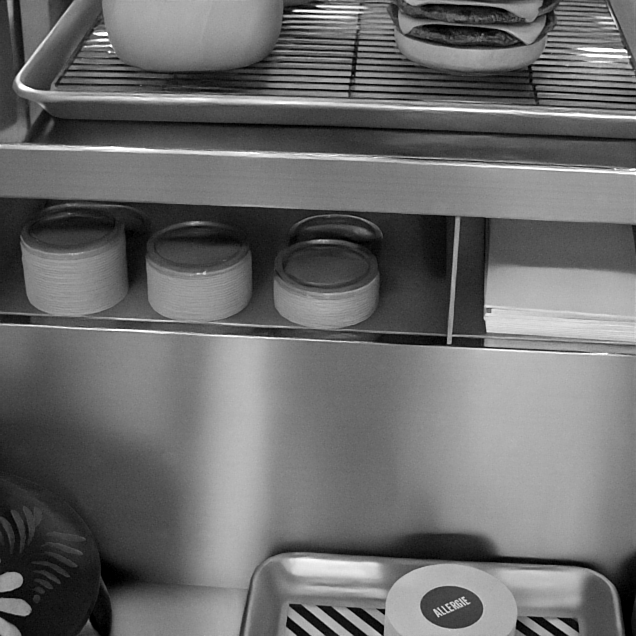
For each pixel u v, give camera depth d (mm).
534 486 846
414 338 803
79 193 763
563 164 731
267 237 914
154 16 764
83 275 810
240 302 825
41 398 842
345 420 831
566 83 837
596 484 841
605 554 871
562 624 849
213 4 761
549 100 768
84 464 867
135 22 769
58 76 794
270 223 932
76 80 835
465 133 766
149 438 851
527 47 793
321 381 817
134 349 816
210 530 888
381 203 750
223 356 813
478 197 743
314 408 828
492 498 854
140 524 890
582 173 730
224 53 778
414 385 813
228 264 809
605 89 786
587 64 868
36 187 763
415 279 865
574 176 732
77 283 810
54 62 828
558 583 865
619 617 823
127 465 864
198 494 872
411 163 736
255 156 742
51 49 832
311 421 833
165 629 877
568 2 933
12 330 817
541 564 880
